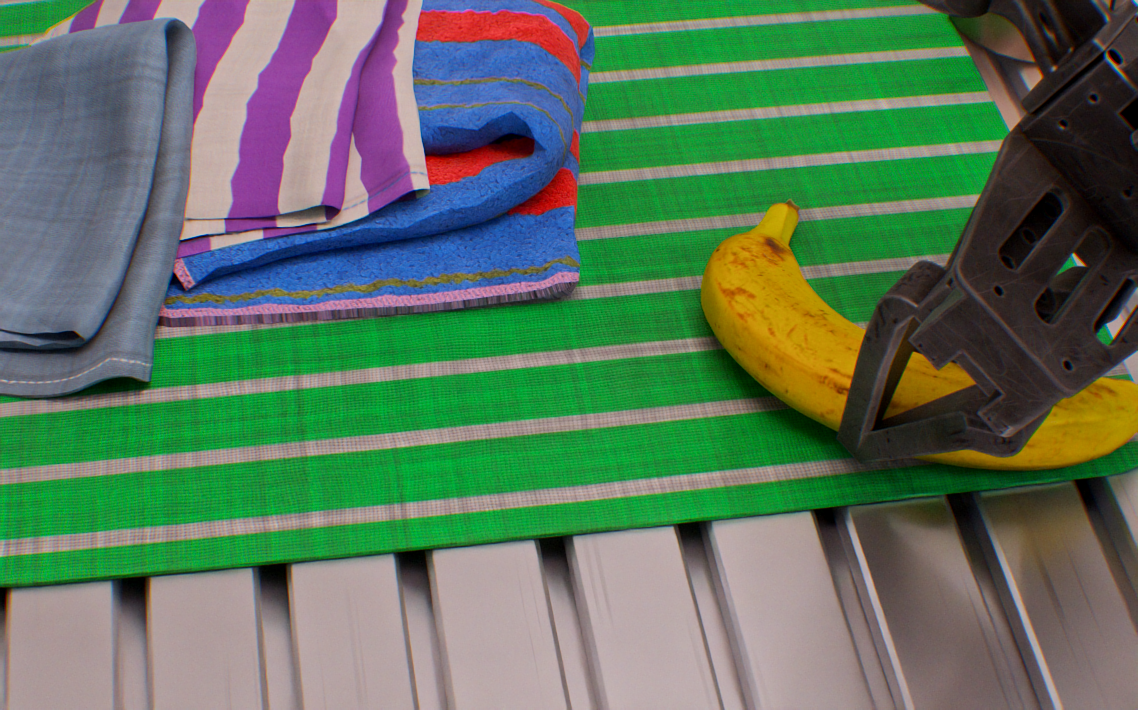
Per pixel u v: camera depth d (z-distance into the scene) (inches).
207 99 28.57
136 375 26.41
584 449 26.03
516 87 28.67
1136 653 23.71
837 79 31.67
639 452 25.99
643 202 29.51
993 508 25.39
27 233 28.19
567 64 29.58
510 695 23.36
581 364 27.13
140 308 26.78
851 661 23.69
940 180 29.90
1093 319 21.49
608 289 28.18
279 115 28.18
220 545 24.86
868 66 31.92
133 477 25.66
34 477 25.65
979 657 23.71
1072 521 25.22
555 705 23.26
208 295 27.83
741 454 25.96
